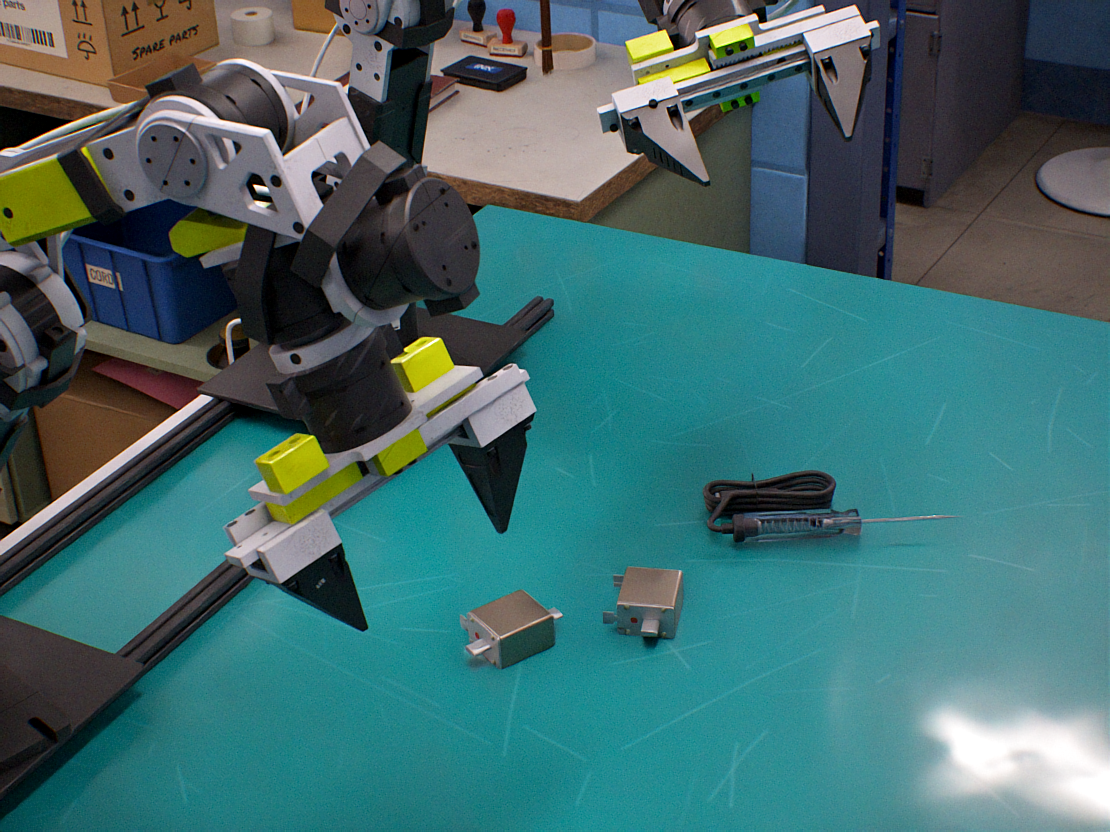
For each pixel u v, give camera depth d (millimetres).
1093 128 4646
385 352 1033
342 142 985
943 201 4303
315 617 1481
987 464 1638
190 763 1336
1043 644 1417
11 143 2924
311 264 956
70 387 3018
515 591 1501
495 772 1316
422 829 1269
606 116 1302
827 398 1747
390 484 1646
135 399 2975
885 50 2563
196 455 1701
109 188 999
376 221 953
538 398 1767
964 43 4227
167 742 1357
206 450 1708
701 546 1546
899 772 1300
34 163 1013
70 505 1599
